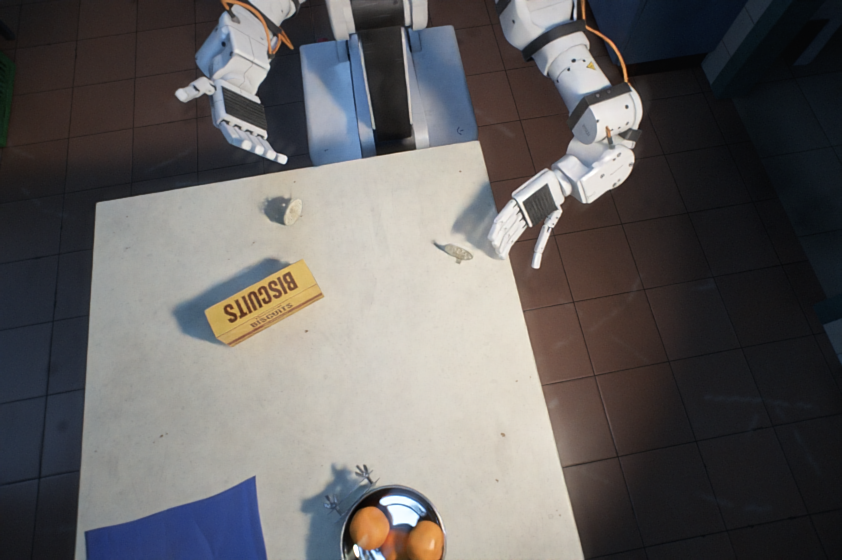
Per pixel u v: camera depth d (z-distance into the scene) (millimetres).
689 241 1811
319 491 848
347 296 966
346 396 902
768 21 1701
